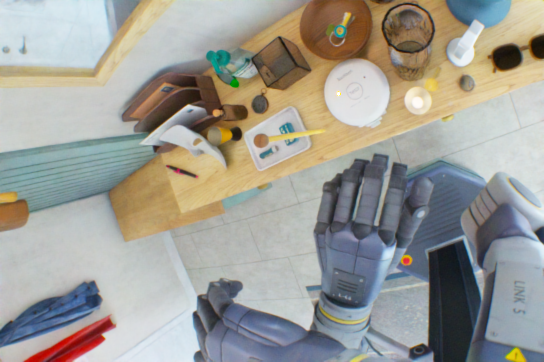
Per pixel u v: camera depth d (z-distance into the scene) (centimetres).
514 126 89.5
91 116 63.8
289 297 169.0
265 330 16.3
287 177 154.1
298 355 14.6
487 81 37.8
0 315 99.0
